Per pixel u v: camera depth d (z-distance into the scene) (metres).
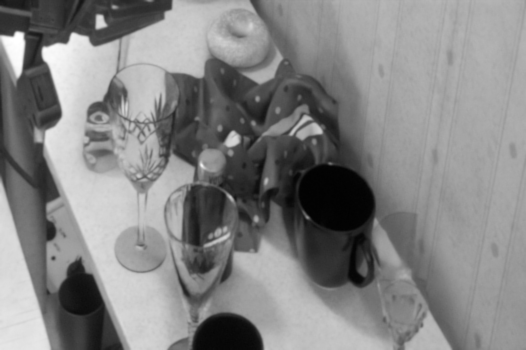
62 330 2.274
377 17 1.793
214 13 2.078
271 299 1.758
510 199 1.587
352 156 1.926
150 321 1.721
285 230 1.829
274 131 1.868
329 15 1.913
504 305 1.639
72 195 1.837
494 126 1.591
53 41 1.502
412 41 1.723
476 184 1.647
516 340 1.628
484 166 1.625
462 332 1.738
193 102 1.928
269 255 1.801
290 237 1.823
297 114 1.889
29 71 1.461
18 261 1.890
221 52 2.000
